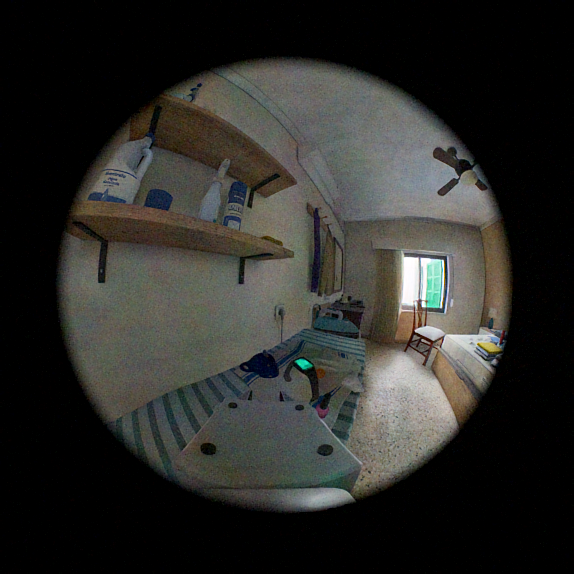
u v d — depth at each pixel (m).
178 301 0.281
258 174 0.357
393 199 1.258
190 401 0.146
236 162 0.281
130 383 0.101
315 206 1.051
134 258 0.164
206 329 0.357
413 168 0.531
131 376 0.113
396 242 1.673
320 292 1.144
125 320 0.141
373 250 2.103
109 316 0.099
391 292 1.805
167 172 0.168
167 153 0.133
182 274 0.289
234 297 0.452
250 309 0.520
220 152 0.221
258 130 0.373
